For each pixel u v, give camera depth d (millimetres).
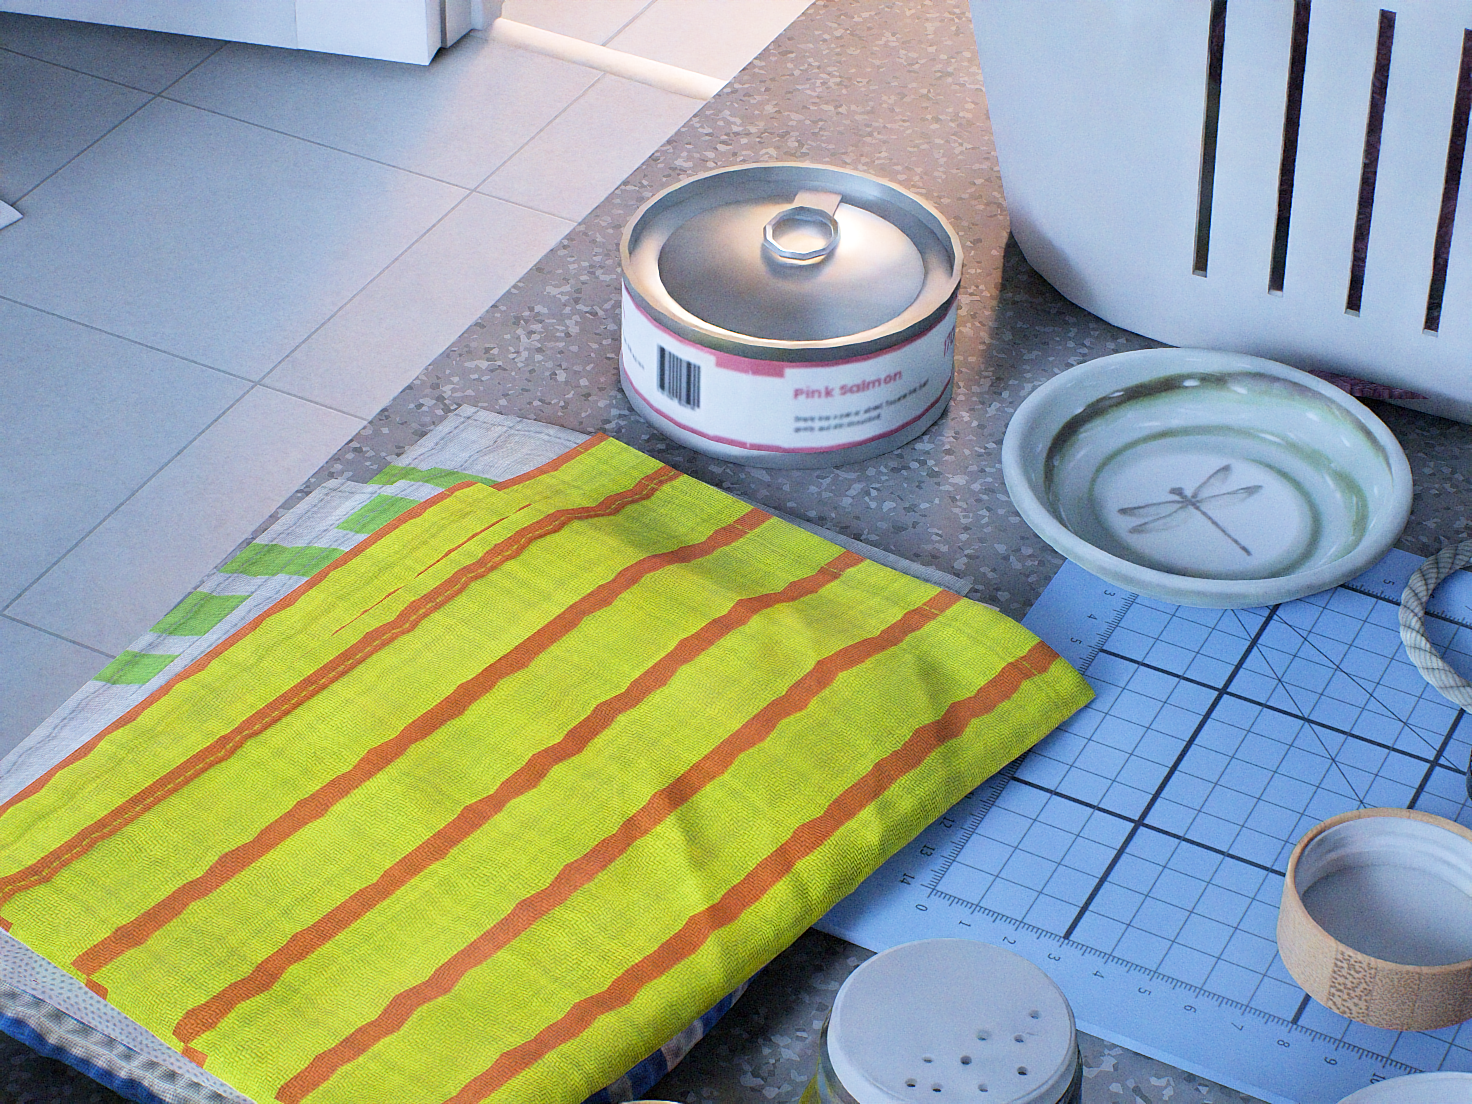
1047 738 725
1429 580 764
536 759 687
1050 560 781
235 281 2493
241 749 687
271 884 655
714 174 847
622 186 910
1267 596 733
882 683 712
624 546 749
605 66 2761
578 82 2743
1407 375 823
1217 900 686
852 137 934
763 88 954
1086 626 756
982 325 860
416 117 2691
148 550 2229
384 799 676
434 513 758
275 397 2374
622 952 645
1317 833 677
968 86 958
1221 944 675
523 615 725
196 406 2363
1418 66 755
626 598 730
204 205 2577
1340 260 806
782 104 947
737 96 950
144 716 701
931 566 778
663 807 676
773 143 930
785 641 720
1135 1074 651
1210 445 798
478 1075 612
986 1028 515
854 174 849
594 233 890
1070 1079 513
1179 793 712
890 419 809
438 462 800
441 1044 620
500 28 2808
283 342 2430
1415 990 649
